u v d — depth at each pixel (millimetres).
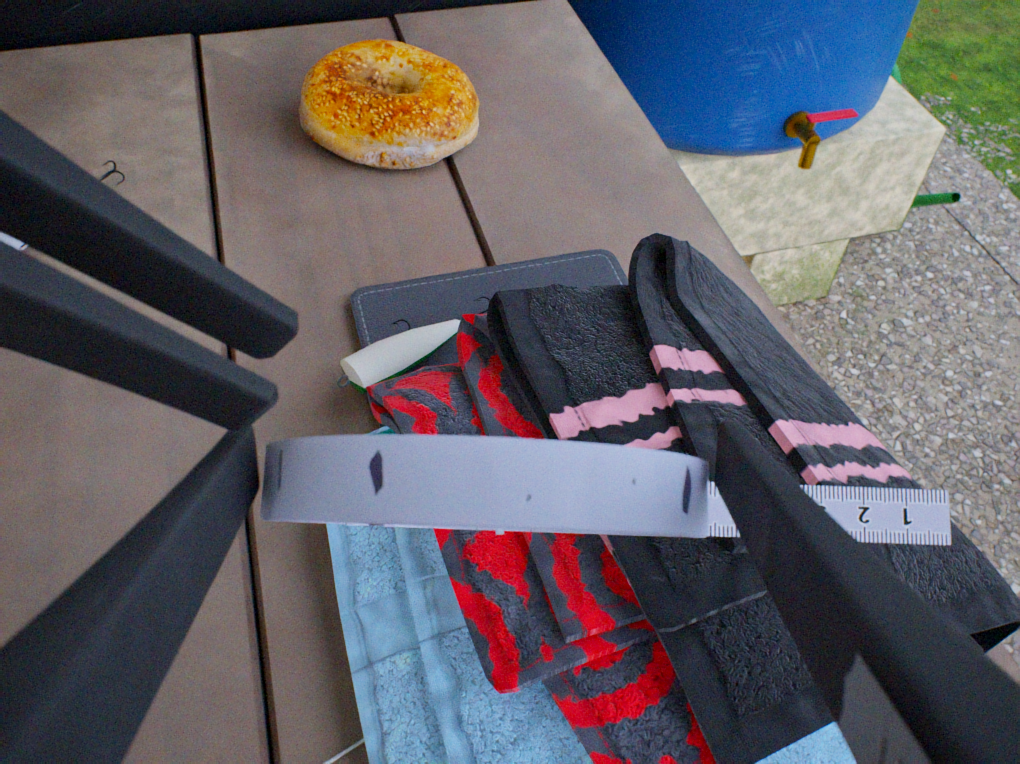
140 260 136
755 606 252
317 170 470
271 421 358
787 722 239
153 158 471
